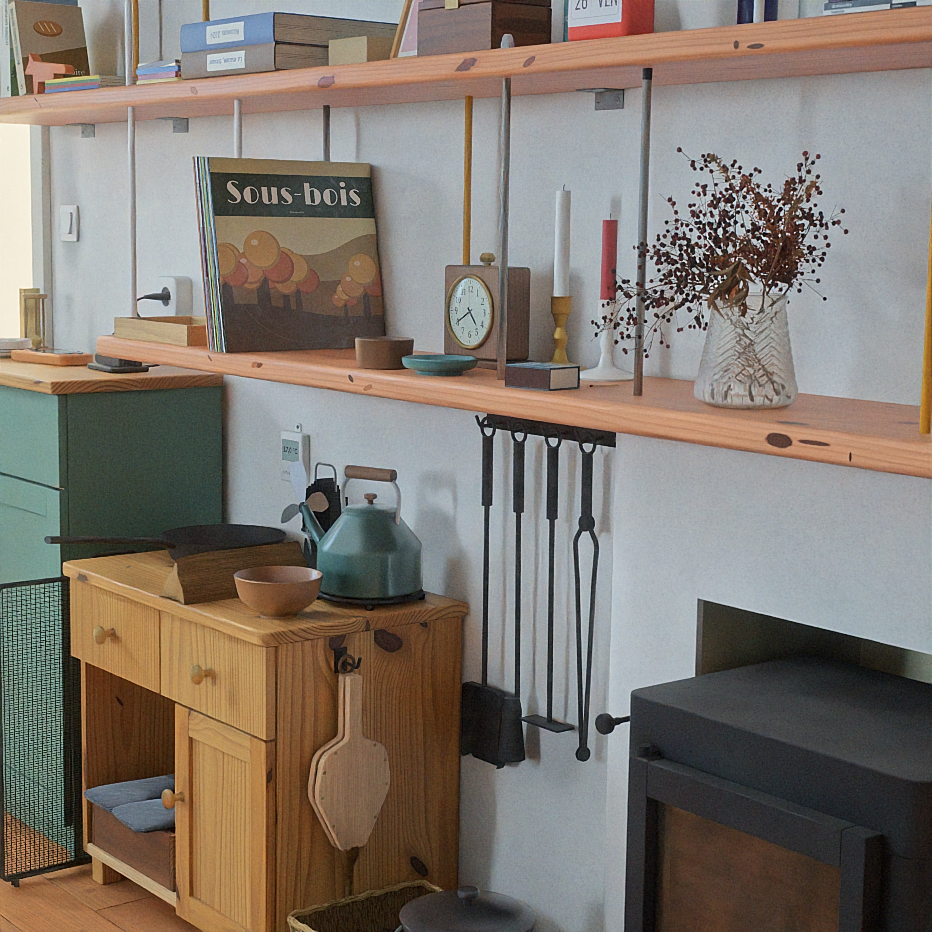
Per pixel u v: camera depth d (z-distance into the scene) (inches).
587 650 106.03
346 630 110.77
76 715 133.64
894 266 88.19
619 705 100.81
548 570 108.19
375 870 115.03
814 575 88.49
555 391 91.60
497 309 103.63
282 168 116.94
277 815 109.79
